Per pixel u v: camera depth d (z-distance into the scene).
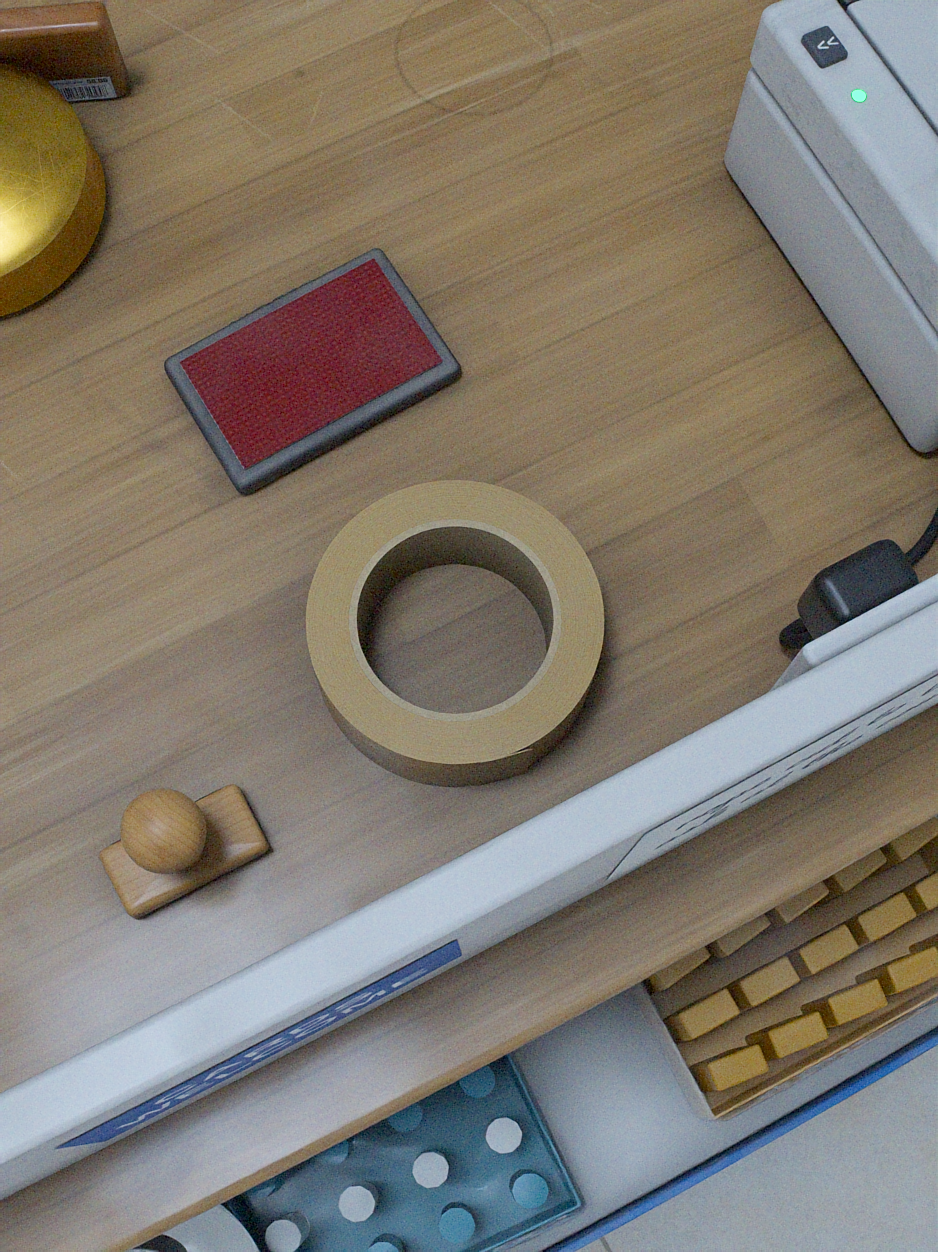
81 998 0.661
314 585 0.655
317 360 0.716
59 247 0.710
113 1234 0.637
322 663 0.647
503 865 0.526
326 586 0.655
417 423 0.725
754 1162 1.531
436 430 0.724
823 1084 0.937
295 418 0.709
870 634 0.558
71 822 0.679
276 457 0.707
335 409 0.710
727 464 0.722
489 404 0.727
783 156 0.688
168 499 0.715
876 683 0.543
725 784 0.536
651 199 0.754
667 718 0.693
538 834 0.529
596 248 0.747
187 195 0.752
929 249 0.616
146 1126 0.648
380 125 0.763
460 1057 0.657
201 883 0.662
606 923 0.671
